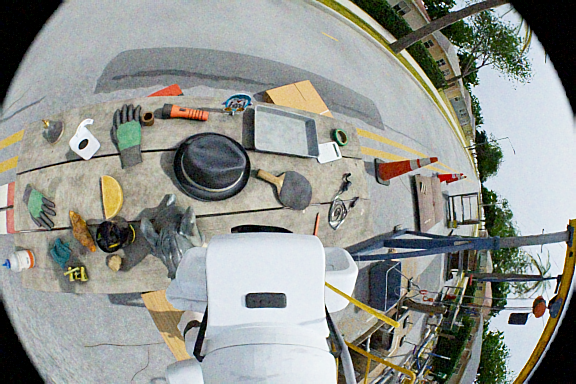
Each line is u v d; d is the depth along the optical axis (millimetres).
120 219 420
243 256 86
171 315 578
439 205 3933
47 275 204
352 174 943
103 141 390
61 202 288
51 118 228
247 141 667
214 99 610
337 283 157
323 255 92
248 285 86
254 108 693
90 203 362
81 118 326
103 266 365
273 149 714
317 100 1857
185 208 538
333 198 853
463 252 4399
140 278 431
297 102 1706
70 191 314
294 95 1697
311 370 64
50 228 242
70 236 302
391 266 2012
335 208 853
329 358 76
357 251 1858
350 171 937
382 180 2442
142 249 450
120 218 421
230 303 85
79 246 321
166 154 516
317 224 780
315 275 90
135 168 458
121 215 424
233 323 84
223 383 54
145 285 436
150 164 486
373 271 2070
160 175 503
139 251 444
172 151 527
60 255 254
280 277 88
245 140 663
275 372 59
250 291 86
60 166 284
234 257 86
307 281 89
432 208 3504
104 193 375
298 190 745
